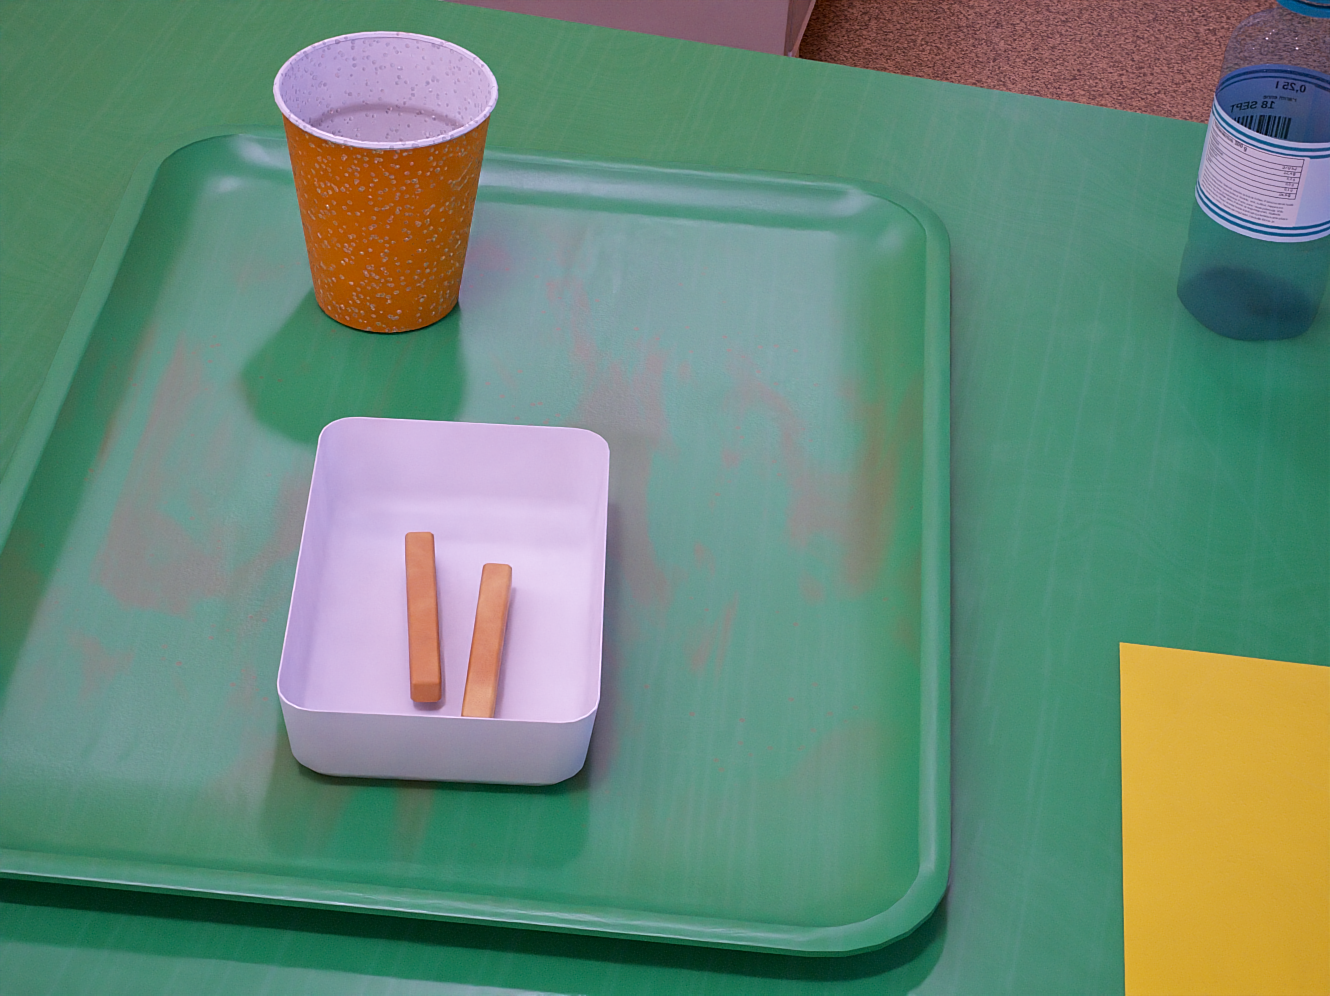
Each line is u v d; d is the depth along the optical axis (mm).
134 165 1174
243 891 838
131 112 1206
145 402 1043
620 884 867
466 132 1030
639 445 1040
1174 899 877
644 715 926
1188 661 966
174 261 1114
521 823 885
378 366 1069
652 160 1170
